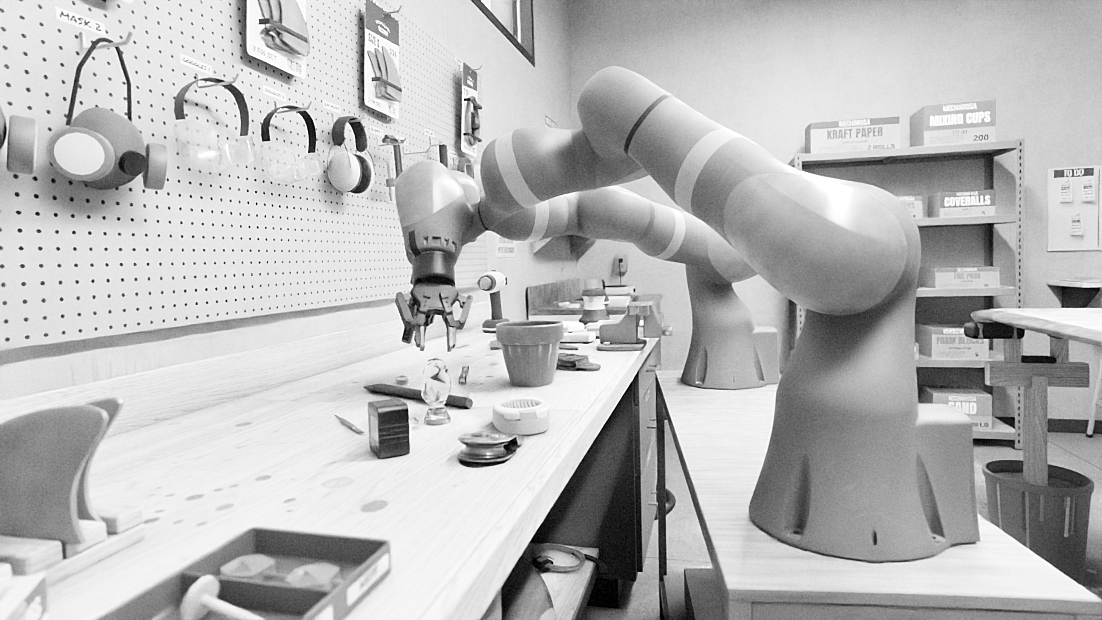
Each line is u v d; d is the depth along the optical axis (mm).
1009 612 641
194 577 480
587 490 2074
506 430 934
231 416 1103
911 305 800
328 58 1584
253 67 1321
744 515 856
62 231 925
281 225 1400
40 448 532
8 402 847
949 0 3891
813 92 4118
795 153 4166
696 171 893
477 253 2579
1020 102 3823
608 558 2067
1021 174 3468
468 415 1066
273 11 1319
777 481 801
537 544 2116
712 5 4251
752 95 4216
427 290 1089
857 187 756
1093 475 3127
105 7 998
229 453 881
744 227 799
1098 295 3772
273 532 553
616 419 2037
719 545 770
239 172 1276
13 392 881
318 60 1543
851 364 772
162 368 1089
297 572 504
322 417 1079
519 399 1015
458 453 828
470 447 805
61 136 871
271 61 1338
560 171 1077
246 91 1299
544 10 3818
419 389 1195
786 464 793
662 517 1974
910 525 722
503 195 1097
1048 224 3802
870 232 702
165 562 556
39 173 895
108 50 1001
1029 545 2143
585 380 1343
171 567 546
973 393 3662
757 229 775
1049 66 3776
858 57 4038
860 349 783
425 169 1165
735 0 4212
